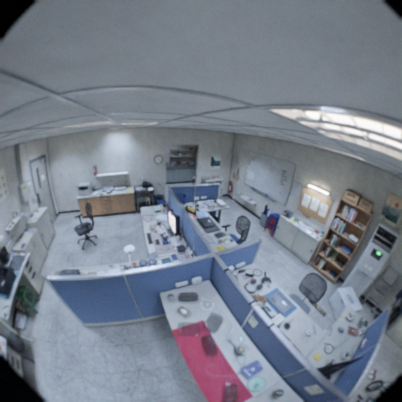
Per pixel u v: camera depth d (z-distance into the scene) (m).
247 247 2.120
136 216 4.670
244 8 0.063
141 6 0.055
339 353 0.759
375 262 1.680
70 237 3.135
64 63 0.101
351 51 0.062
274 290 1.853
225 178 6.615
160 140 4.883
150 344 1.505
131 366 1.096
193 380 1.088
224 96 0.400
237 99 0.417
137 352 1.330
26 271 1.222
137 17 0.069
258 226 4.839
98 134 3.872
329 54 0.087
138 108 0.655
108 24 0.066
